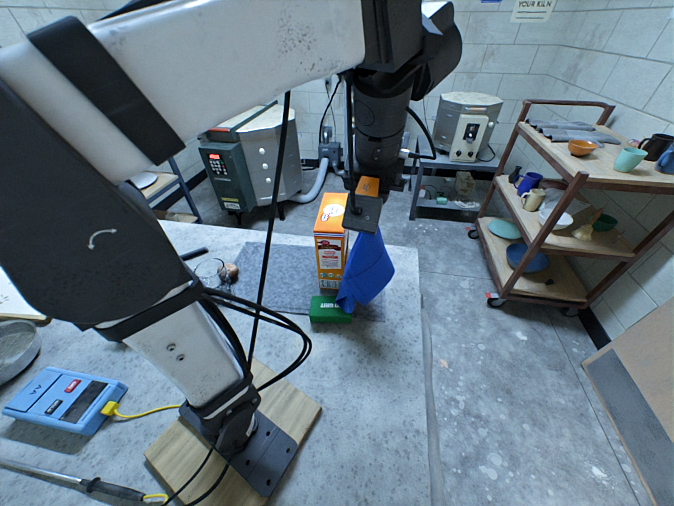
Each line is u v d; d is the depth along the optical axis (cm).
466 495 97.7
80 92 10.6
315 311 54.3
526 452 107.4
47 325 55.5
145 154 12.9
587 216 140.2
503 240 179.3
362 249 42.8
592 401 121.7
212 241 76.4
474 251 200.2
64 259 11.9
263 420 40.3
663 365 96.9
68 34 9.7
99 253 12.7
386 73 22.9
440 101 193.5
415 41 20.0
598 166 106.3
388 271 47.3
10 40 134.7
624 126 140.9
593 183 100.3
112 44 10.9
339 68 18.1
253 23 13.9
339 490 36.1
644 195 125.8
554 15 196.8
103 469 37.8
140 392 45.5
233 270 63.0
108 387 43.0
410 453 39.2
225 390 28.4
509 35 208.3
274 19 14.4
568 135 130.5
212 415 28.3
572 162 109.2
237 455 37.1
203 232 79.6
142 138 12.5
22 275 11.2
